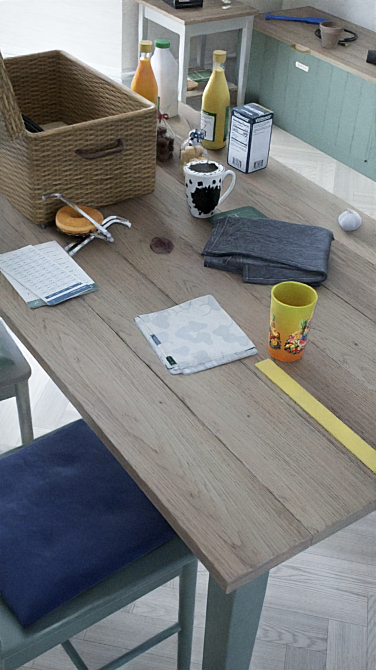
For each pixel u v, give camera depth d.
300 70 3.960
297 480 1.250
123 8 4.098
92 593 1.416
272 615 1.924
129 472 1.273
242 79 4.155
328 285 1.691
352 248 1.816
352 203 3.611
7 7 4.365
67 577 1.395
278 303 1.412
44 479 1.564
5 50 4.493
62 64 2.144
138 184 1.936
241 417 1.357
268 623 1.906
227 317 1.559
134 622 1.890
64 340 1.499
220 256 1.737
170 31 4.322
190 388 1.409
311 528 1.177
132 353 1.479
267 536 1.161
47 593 1.373
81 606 1.394
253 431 1.332
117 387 1.402
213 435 1.320
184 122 2.335
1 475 1.577
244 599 1.214
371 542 2.111
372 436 1.336
